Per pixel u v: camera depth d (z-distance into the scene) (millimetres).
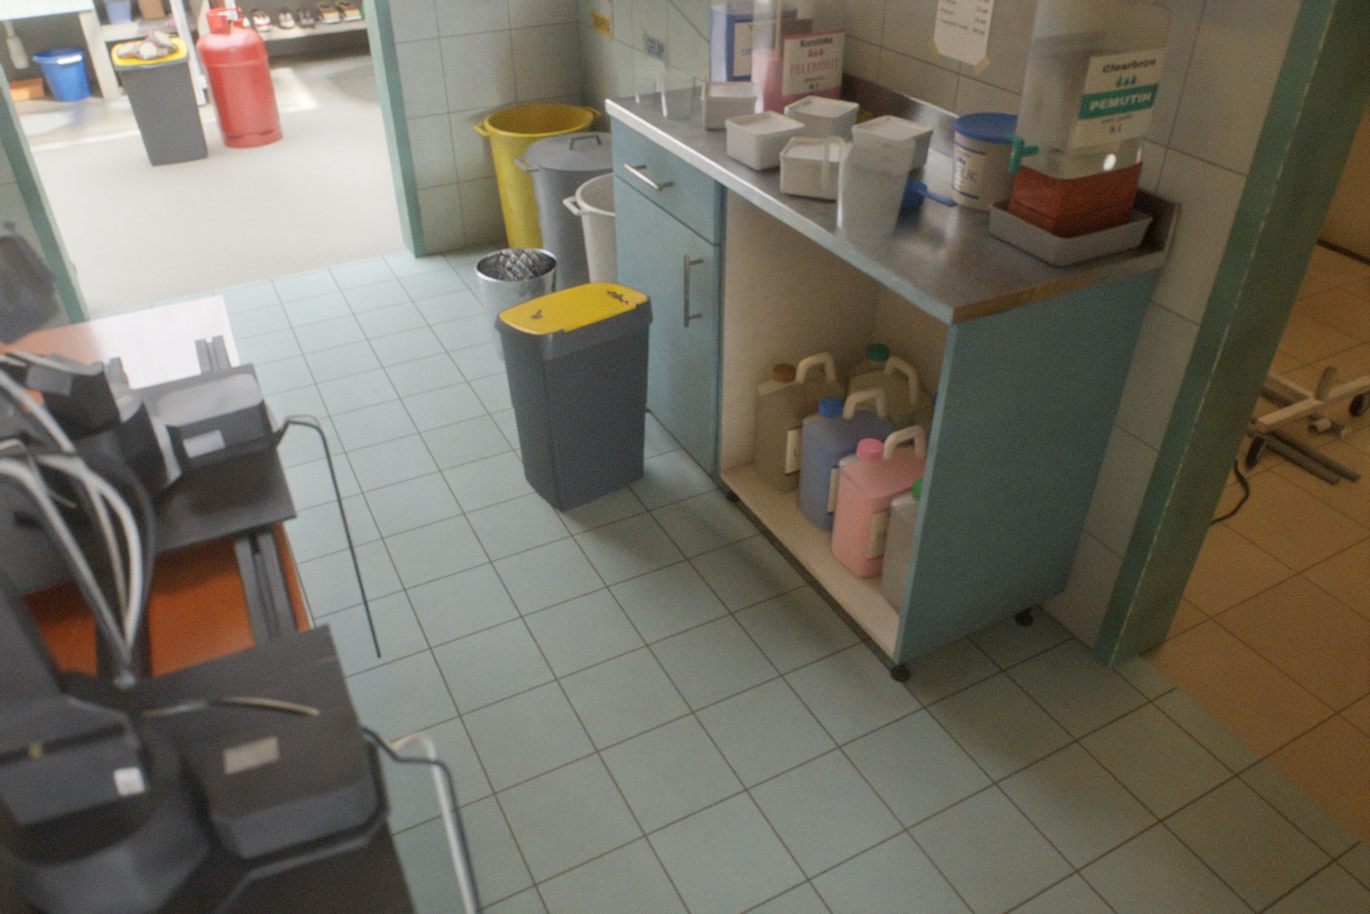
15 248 753
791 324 2234
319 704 870
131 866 674
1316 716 1886
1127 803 1734
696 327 2227
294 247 3740
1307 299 3360
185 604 1040
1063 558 1975
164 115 4413
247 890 724
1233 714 1893
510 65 3451
